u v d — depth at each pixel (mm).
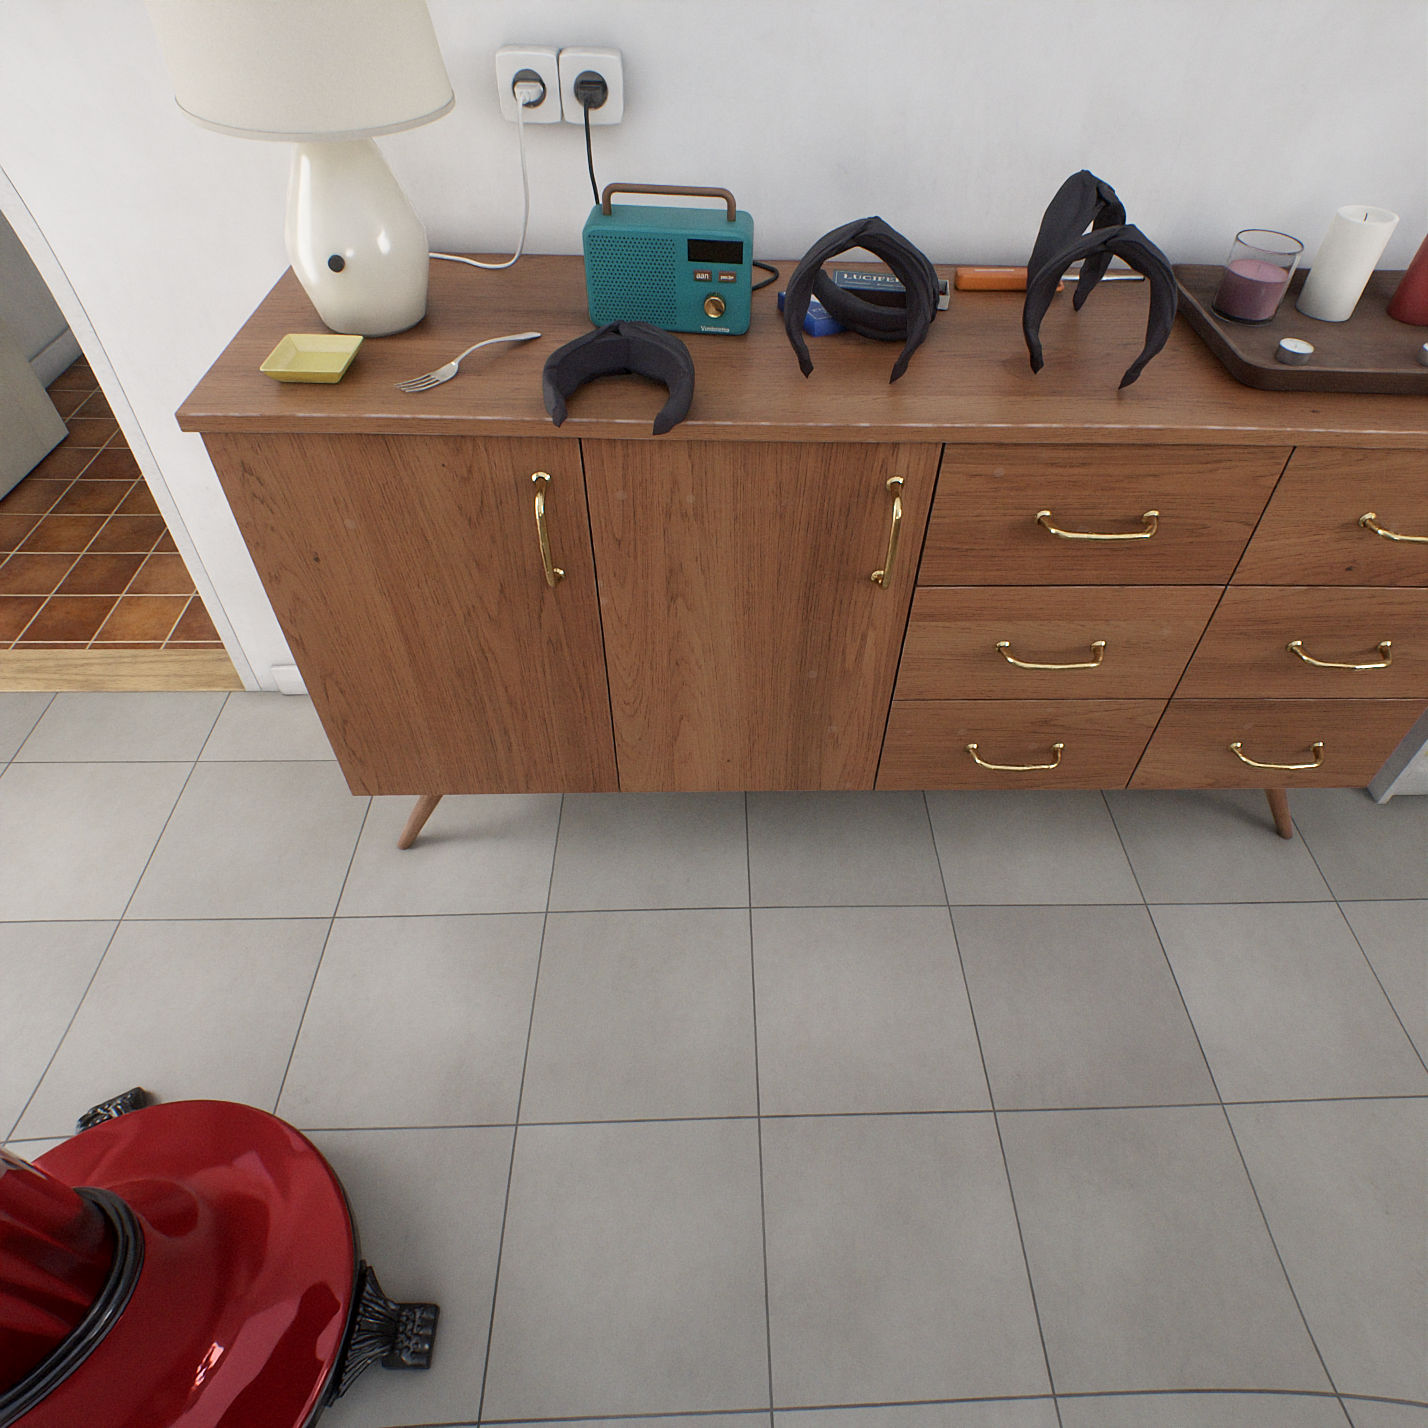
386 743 1320
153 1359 938
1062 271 1001
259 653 1755
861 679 1271
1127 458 1045
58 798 1625
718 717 1312
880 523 1090
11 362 2248
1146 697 1321
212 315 1309
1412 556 1161
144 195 1200
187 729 1747
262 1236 1069
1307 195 1260
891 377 1039
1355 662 1289
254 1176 1120
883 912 1529
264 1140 1154
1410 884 1612
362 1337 1038
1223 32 1127
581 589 1140
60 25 1094
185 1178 1100
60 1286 842
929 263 1142
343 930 1471
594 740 1335
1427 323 1201
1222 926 1540
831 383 1046
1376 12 1132
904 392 1037
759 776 1409
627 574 1127
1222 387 1074
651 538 1091
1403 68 1171
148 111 1139
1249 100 1177
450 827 1615
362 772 1361
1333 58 1155
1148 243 936
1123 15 1109
